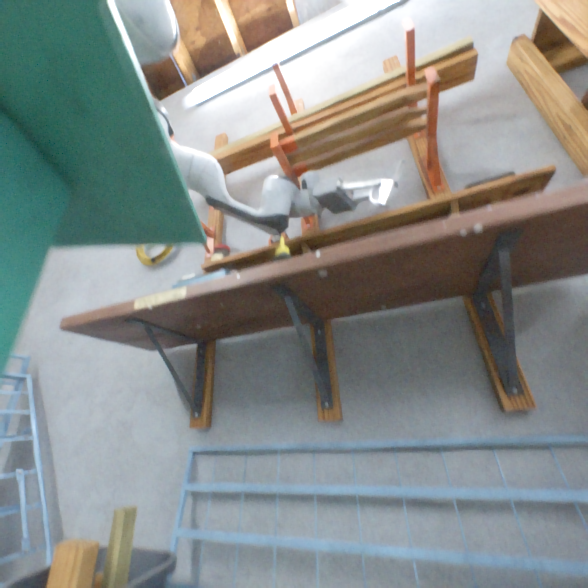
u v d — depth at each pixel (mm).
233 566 773
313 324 915
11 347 236
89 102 236
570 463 607
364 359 850
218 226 1276
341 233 903
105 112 244
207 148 1622
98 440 1115
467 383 731
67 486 1087
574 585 544
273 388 924
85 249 1708
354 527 706
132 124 255
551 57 955
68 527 1016
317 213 899
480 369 731
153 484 955
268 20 1898
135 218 368
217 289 656
